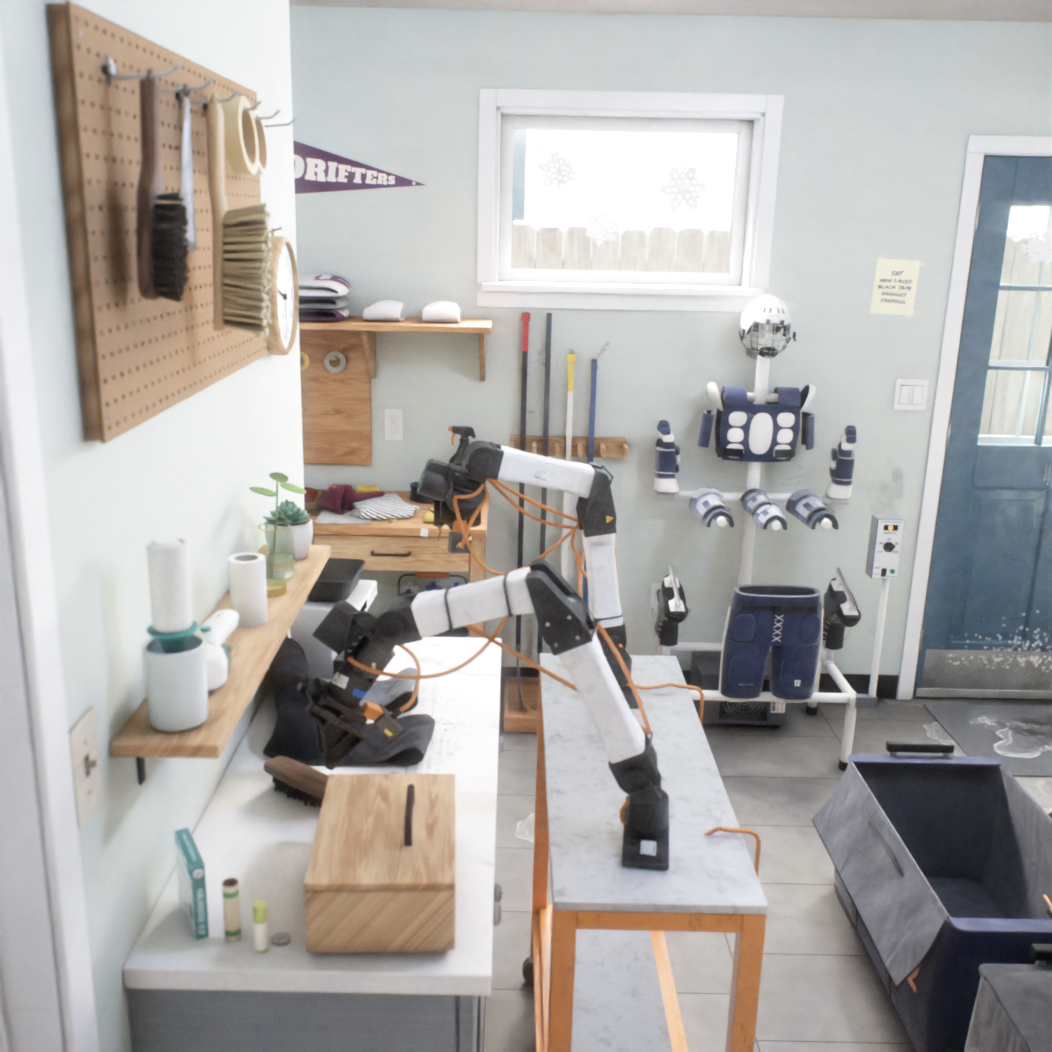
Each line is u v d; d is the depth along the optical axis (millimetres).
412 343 3898
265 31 1958
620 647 2177
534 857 2521
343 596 2124
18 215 999
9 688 1029
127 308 1221
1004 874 2898
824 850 3216
